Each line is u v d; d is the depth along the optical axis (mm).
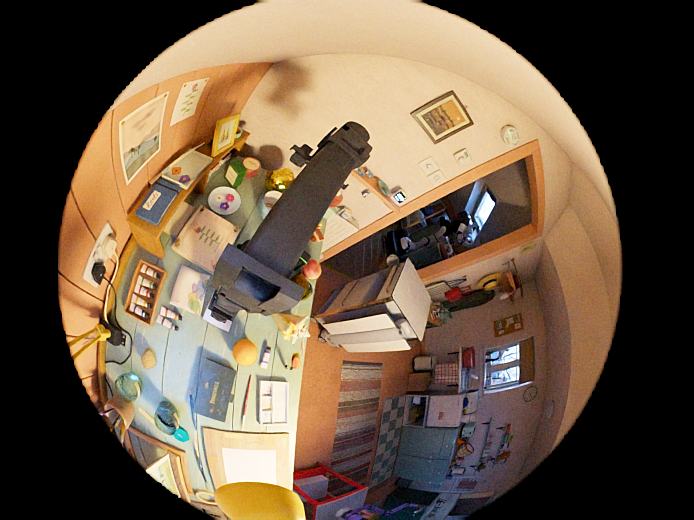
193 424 260
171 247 415
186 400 291
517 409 974
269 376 515
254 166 680
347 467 1110
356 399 1590
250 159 673
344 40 173
